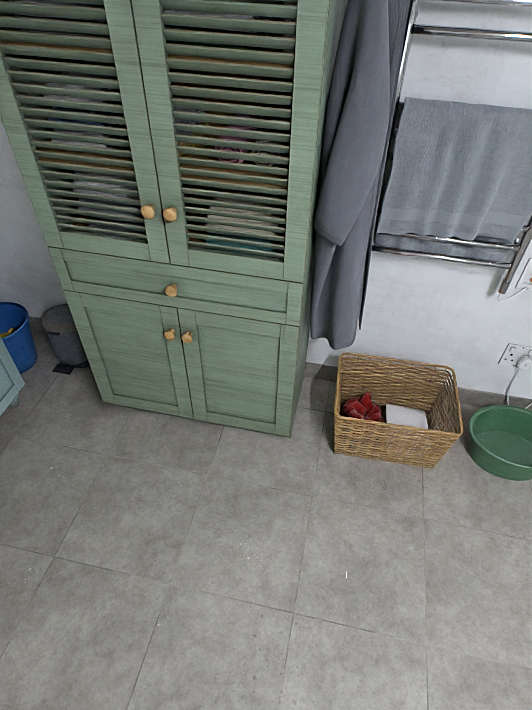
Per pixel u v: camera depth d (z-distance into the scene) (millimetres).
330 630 1518
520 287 1716
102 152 1231
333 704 1381
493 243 1539
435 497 1858
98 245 1435
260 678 1422
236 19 959
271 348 1601
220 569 1644
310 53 969
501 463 1847
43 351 2374
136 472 1904
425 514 1806
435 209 1492
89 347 1788
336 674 1434
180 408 1944
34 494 1826
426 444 1800
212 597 1579
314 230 1457
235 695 1391
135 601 1565
